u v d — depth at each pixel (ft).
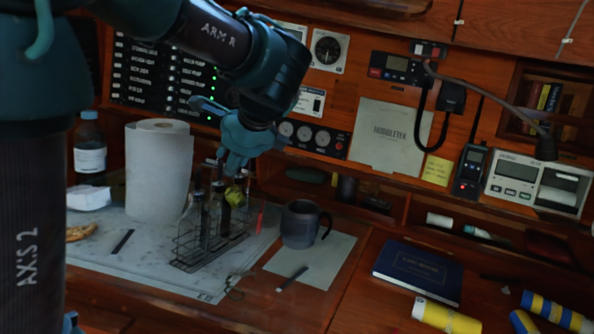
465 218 4.241
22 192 0.940
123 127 4.300
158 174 3.128
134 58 3.822
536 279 3.384
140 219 3.186
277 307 2.523
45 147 0.952
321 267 2.972
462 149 3.198
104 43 3.876
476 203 3.259
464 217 4.260
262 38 1.426
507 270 3.423
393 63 3.242
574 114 3.609
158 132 3.093
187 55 3.699
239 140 2.085
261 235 3.243
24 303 1.024
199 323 2.276
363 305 2.669
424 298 2.854
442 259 3.285
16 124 0.877
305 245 3.131
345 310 2.596
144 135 3.073
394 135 3.266
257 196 3.876
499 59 3.101
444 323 2.525
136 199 3.164
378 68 3.265
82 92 0.948
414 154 3.249
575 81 3.511
